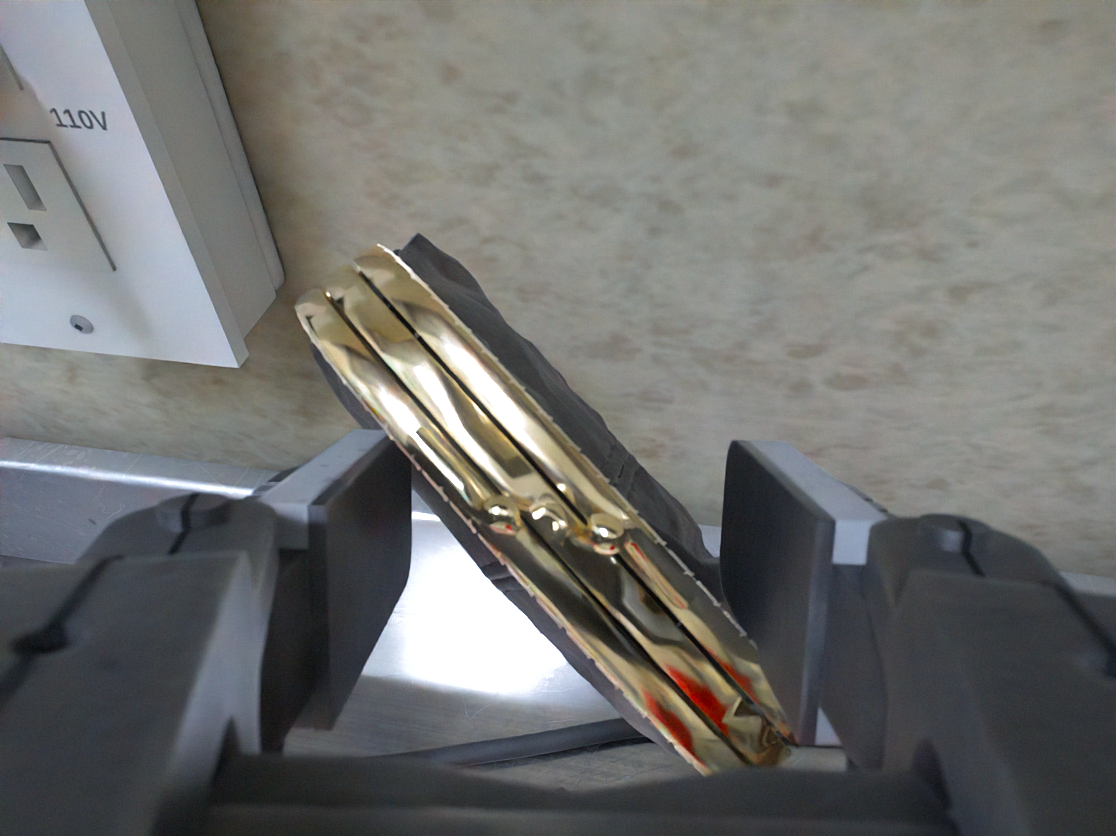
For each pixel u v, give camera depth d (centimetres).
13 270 17.4
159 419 26.1
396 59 16.0
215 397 24.8
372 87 16.5
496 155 17.1
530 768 24.0
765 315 18.8
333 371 12.5
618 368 20.9
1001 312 17.6
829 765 23.9
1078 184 15.4
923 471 21.5
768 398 20.7
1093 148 14.9
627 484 10.4
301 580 6.6
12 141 14.8
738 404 21.0
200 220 16.6
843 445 21.4
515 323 20.4
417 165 17.7
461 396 8.4
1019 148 15.1
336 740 24.7
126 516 5.9
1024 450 20.3
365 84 16.5
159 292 17.0
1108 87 14.1
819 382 20.0
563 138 16.6
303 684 6.7
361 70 16.3
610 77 15.5
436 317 8.6
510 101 16.2
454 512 10.5
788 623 7.4
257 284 19.1
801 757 24.1
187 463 25.6
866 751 6.0
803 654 6.9
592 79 15.6
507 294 19.8
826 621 6.8
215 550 5.3
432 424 8.4
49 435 27.9
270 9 15.8
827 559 6.7
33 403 26.7
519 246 18.7
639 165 16.7
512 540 8.2
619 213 17.6
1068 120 14.6
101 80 13.7
